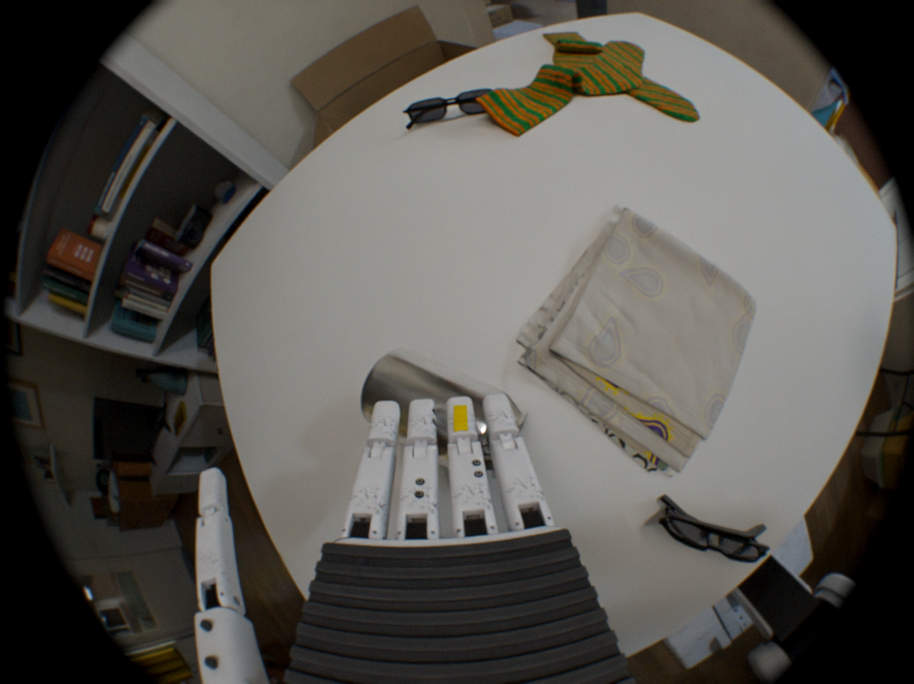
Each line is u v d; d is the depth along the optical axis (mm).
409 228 294
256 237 399
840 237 124
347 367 279
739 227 189
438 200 292
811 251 149
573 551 60
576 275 225
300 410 288
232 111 477
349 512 88
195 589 1287
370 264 299
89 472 695
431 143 320
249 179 564
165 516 1256
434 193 296
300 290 326
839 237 125
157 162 390
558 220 248
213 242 559
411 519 91
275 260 361
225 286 403
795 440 133
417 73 685
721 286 177
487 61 348
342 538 71
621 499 184
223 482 100
